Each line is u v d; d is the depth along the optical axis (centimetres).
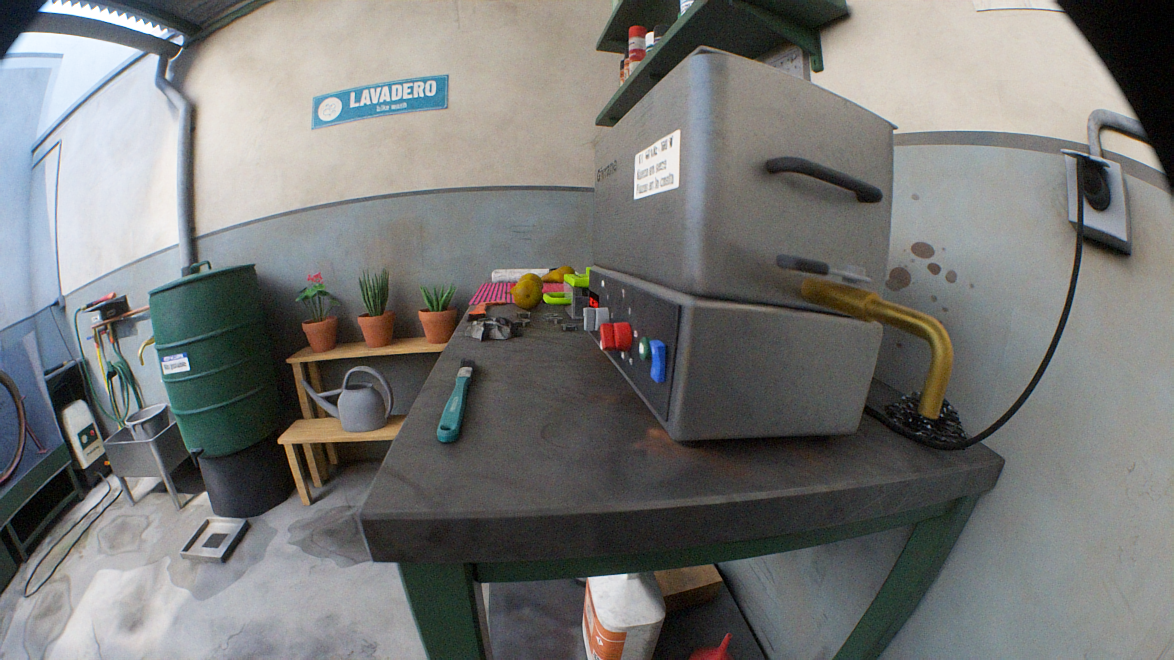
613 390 39.7
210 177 123.5
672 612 90.9
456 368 45.7
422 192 147.0
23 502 88.7
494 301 89.0
